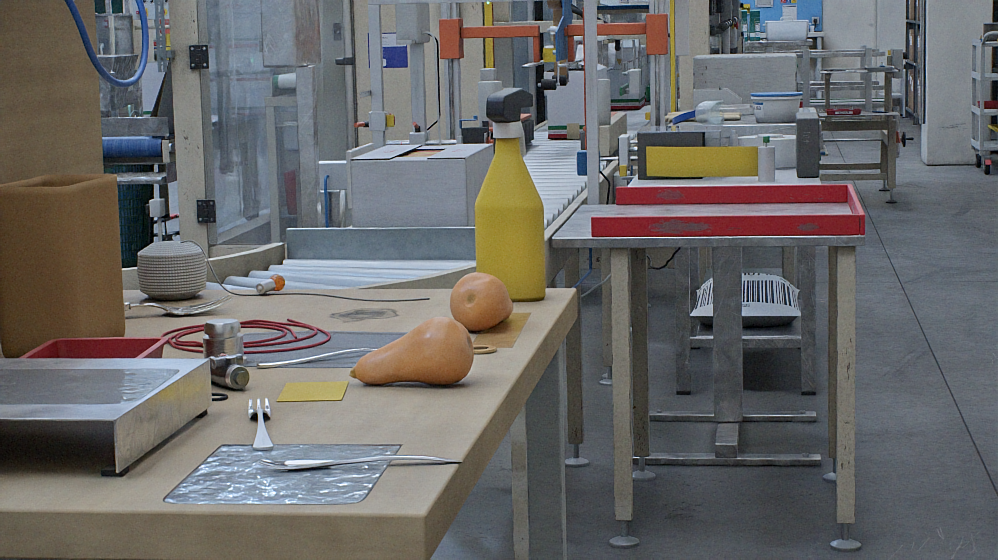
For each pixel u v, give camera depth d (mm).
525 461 4006
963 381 6119
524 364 1973
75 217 2038
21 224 2027
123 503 1449
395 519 1401
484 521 4595
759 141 5348
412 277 3750
